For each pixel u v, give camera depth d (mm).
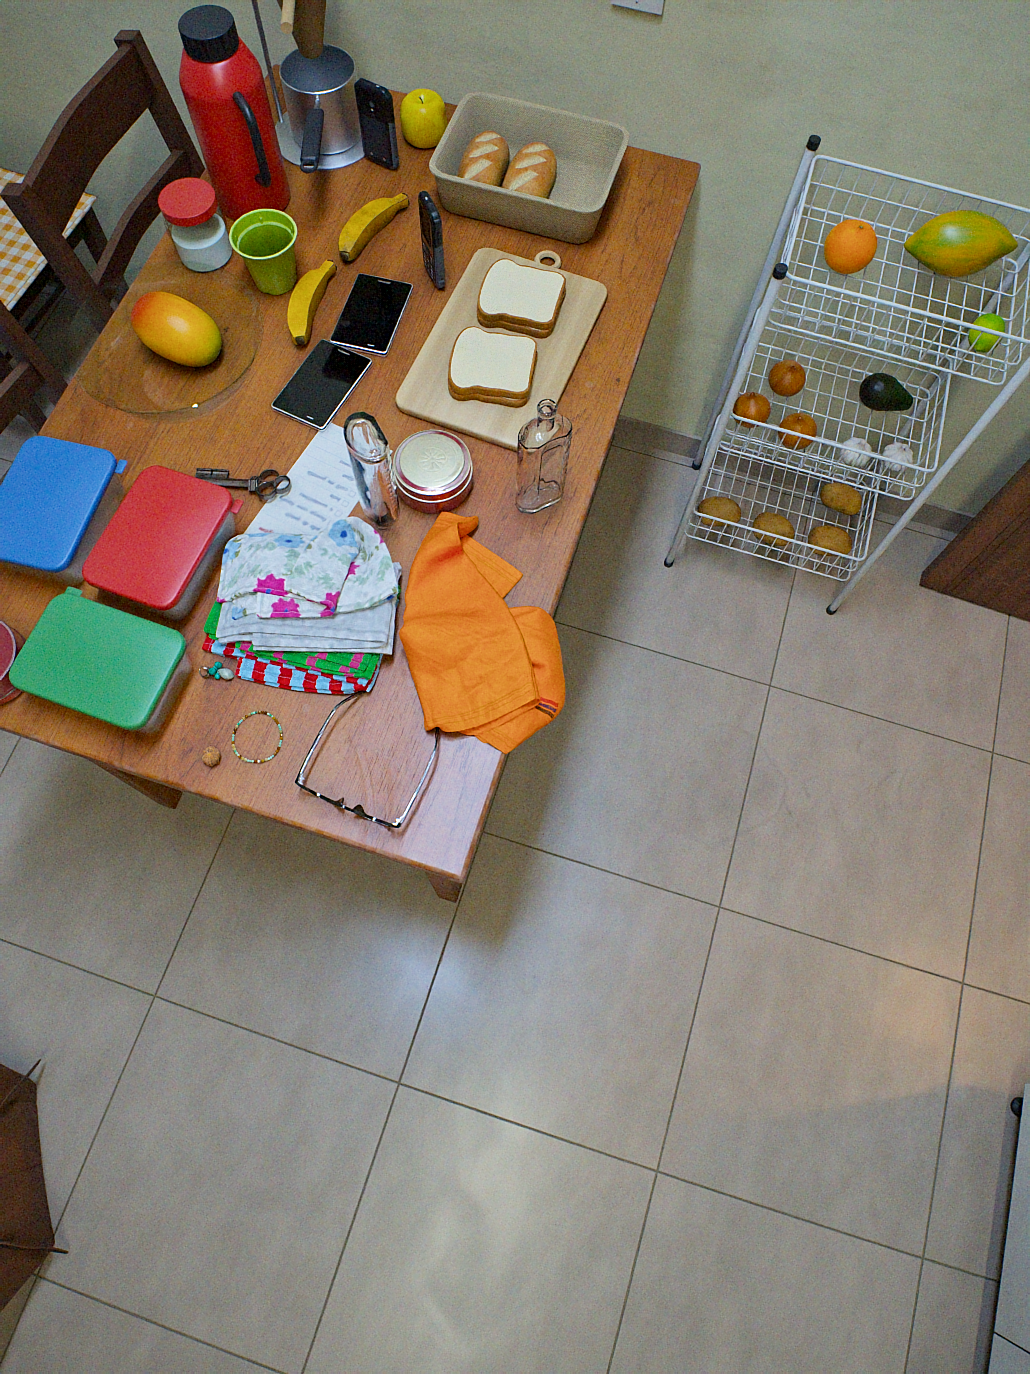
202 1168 1550
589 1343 1468
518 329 1247
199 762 1034
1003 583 1880
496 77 1403
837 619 1964
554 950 1699
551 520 1161
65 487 1083
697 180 1420
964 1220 1544
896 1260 1520
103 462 1097
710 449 1594
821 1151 1582
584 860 1762
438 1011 1655
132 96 1324
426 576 1115
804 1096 1614
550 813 1794
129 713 981
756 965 1697
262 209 1233
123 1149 1557
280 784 1027
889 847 1784
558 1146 1577
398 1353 1457
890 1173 1571
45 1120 1570
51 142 1207
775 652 1932
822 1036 1653
